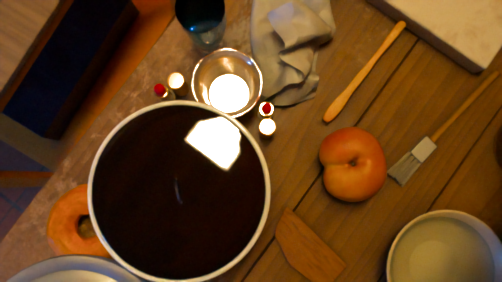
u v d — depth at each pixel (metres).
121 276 0.503
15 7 0.743
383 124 0.631
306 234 0.612
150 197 0.450
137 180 0.451
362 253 0.617
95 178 0.452
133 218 0.448
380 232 0.619
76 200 0.585
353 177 0.554
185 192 0.450
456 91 0.635
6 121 1.282
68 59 1.194
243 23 0.642
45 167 1.424
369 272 0.615
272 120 0.575
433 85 0.635
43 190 0.623
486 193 0.623
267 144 0.629
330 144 0.564
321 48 0.640
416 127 0.631
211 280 0.614
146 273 0.444
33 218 0.620
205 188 0.450
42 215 0.621
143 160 0.453
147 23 1.305
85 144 0.628
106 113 0.632
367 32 0.642
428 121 0.631
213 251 0.445
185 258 0.445
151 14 1.307
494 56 0.605
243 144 0.454
